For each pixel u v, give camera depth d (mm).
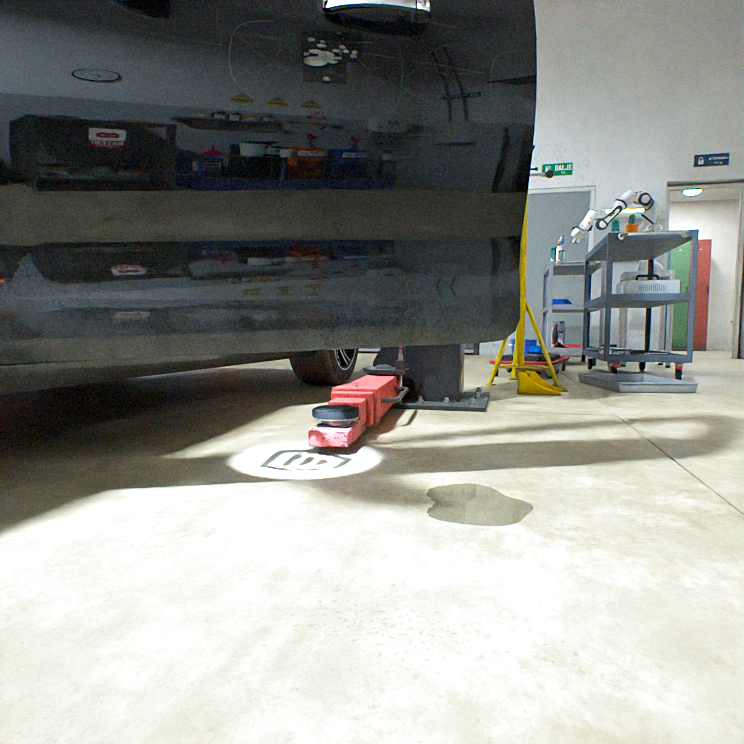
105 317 984
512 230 1136
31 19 904
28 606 600
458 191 1089
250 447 1421
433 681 475
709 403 2350
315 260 1064
